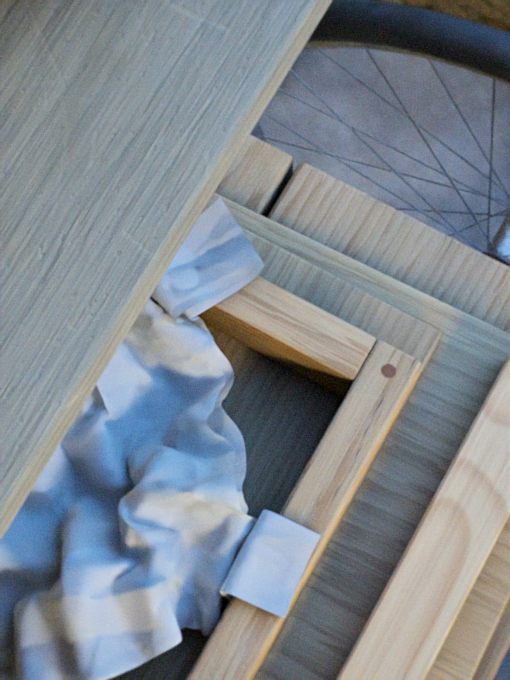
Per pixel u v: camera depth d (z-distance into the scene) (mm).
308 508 751
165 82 536
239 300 784
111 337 510
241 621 734
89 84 536
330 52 1920
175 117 532
